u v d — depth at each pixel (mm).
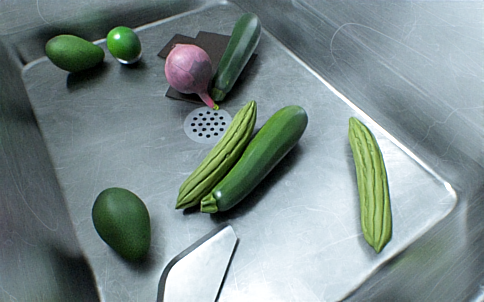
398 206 369
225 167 368
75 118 446
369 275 320
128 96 475
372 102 434
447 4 297
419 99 368
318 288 313
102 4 514
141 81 495
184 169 397
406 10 333
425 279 123
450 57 316
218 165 363
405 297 119
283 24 526
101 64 519
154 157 407
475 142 334
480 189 331
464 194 361
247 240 342
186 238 343
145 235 307
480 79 301
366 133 388
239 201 351
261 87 491
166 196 373
